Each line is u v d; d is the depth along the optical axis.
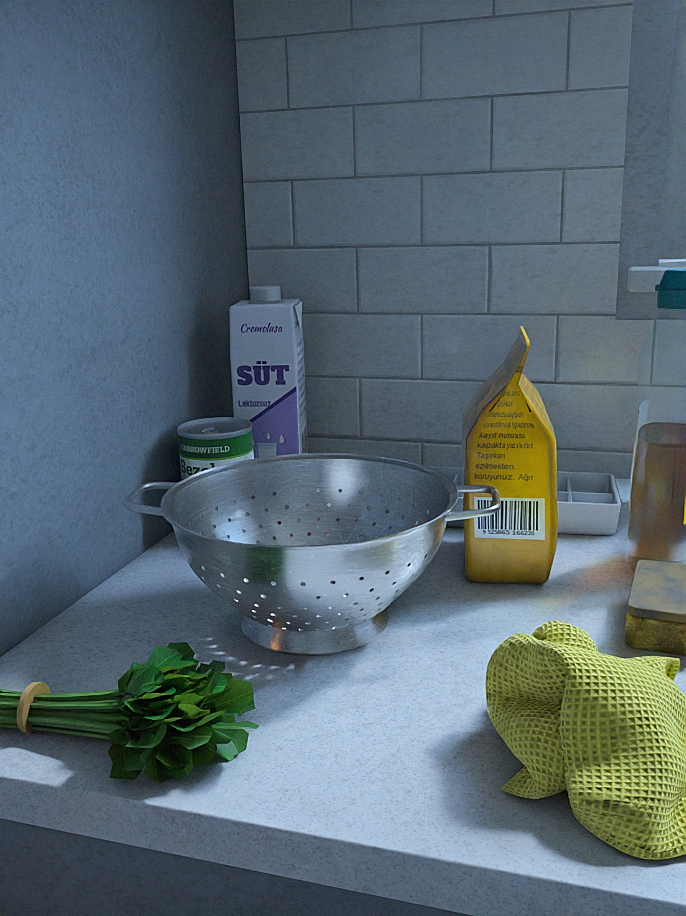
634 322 0.907
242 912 0.490
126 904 0.515
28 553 0.651
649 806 0.415
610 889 0.396
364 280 0.980
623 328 0.912
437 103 0.908
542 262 0.919
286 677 0.586
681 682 0.567
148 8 0.776
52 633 0.659
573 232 0.902
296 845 0.440
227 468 0.718
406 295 0.970
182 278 0.864
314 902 0.473
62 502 0.690
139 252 0.783
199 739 0.478
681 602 0.610
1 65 0.596
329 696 0.562
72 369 0.693
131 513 0.793
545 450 0.687
